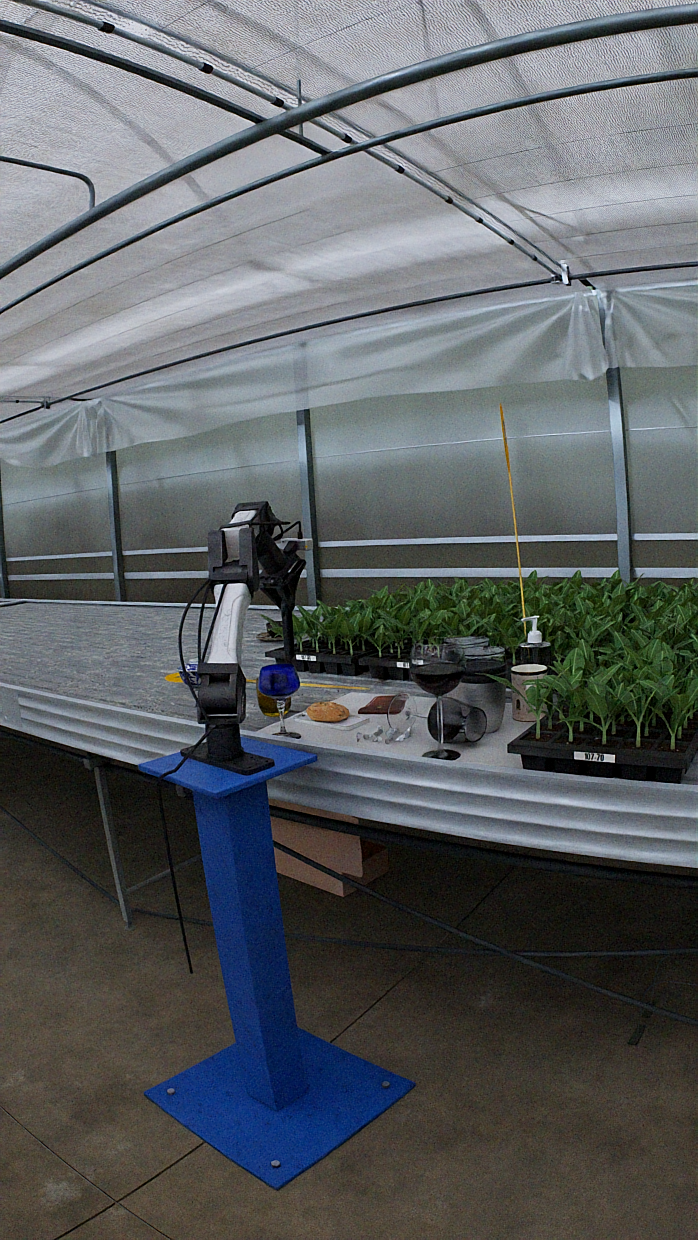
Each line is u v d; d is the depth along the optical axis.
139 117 2.191
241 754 1.345
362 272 4.442
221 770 1.303
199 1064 1.562
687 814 1.042
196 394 7.257
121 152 2.466
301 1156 1.239
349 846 2.424
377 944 1.723
